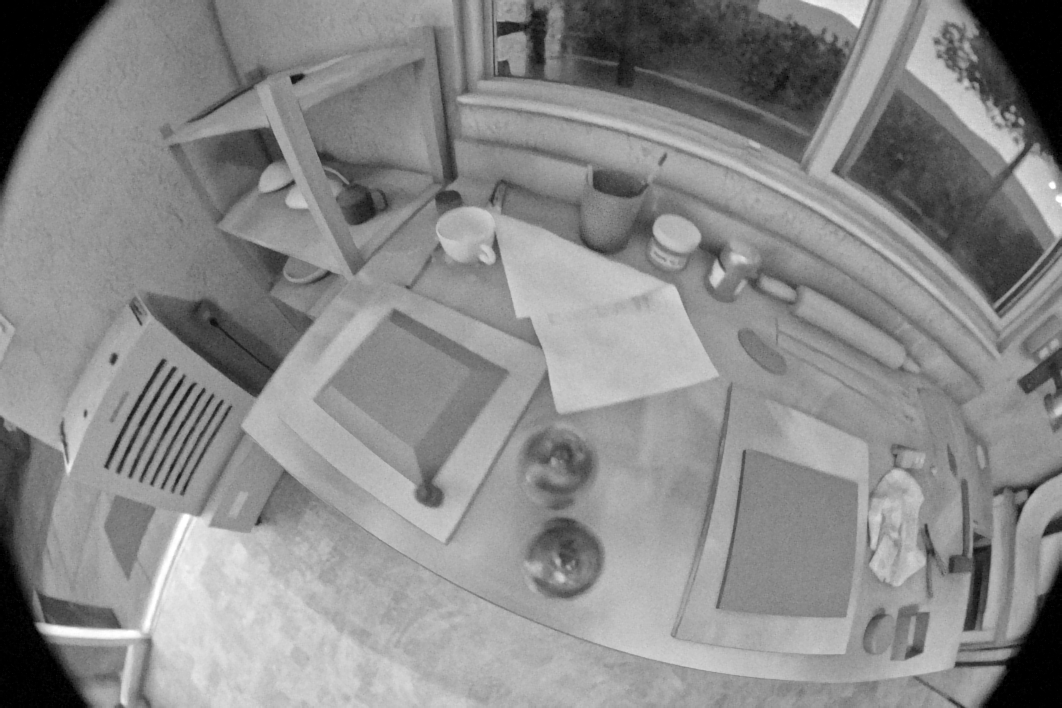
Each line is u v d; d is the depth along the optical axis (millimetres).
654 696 798
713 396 429
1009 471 384
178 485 662
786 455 373
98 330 467
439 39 434
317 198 406
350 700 734
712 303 513
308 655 801
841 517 317
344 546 1042
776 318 503
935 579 248
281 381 418
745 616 276
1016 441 324
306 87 326
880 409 421
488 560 325
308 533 1048
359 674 798
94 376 409
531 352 439
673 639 279
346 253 516
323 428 376
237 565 928
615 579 317
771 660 250
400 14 393
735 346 472
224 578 885
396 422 360
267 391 409
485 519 348
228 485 827
